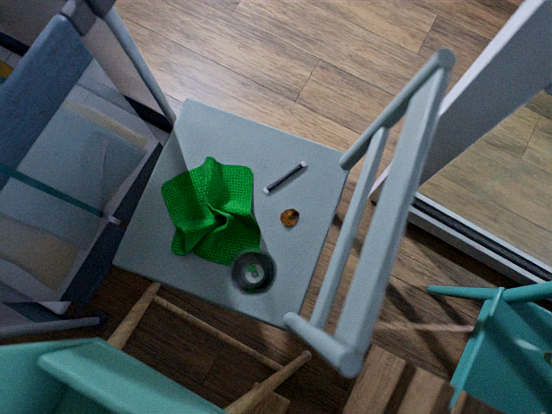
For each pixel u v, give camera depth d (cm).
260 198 80.2
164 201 79.6
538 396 73.9
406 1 142.2
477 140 69.4
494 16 141.9
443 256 124.4
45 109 58.5
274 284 77.0
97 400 45.9
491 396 73.7
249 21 139.2
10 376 45.6
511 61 50.2
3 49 110.0
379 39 138.9
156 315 119.0
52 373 46.4
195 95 133.2
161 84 133.8
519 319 76.7
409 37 139.3
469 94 59.7
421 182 95.4
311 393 115.7
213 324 118.9
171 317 119.0
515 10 142.6
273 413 81.7
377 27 139.8
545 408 73.5
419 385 53.3
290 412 114.5
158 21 138.5
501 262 114.4
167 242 78.1
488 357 75.1
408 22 140.5
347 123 132.4
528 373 74.7
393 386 61.8
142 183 100.3
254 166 81.5
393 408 57.5
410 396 54.2
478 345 75.7
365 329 37.1
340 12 140.7
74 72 60.3
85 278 96.4
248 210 75.4
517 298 73.5
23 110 53.4
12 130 53.3
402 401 55.8
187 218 78.4
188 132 82.6
